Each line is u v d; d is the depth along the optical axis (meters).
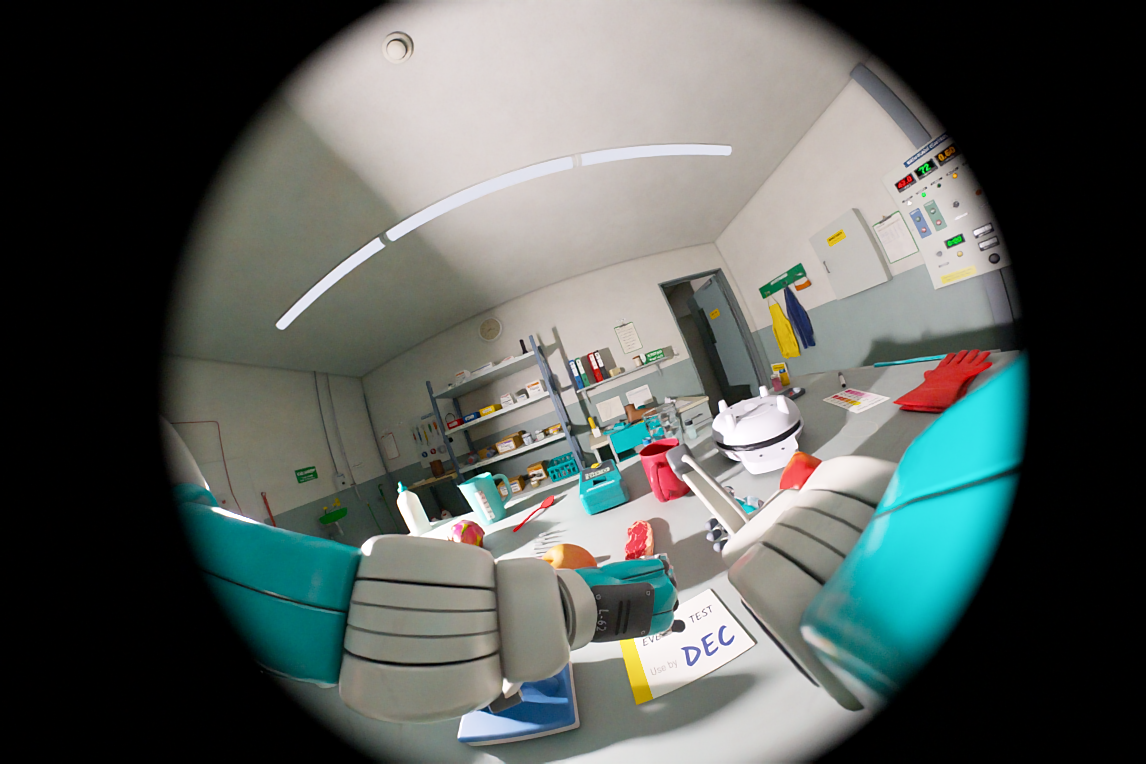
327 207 0.552
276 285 0.642
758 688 0.065
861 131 0.515
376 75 0.240
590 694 0.100
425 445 2.239
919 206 0.427
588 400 2.342
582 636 0.070
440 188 0.840
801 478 0.184
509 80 0.469
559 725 0.070
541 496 0.639
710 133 0.924
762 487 0.287
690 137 0.953
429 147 0.608
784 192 1.334
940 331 0.609
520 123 0.680
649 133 0.901
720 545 0.161
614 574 0.104
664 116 0.792
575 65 0.471
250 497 0.634
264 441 0.879
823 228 1.121
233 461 0.587
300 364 1.313
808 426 0.368
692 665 0.102
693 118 0.811
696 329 3.687
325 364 1.575
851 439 0.251
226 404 0.616
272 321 0.783
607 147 0.957
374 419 2.230
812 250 1.383
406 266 1.221
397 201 0.771
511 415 2.323
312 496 1.162
